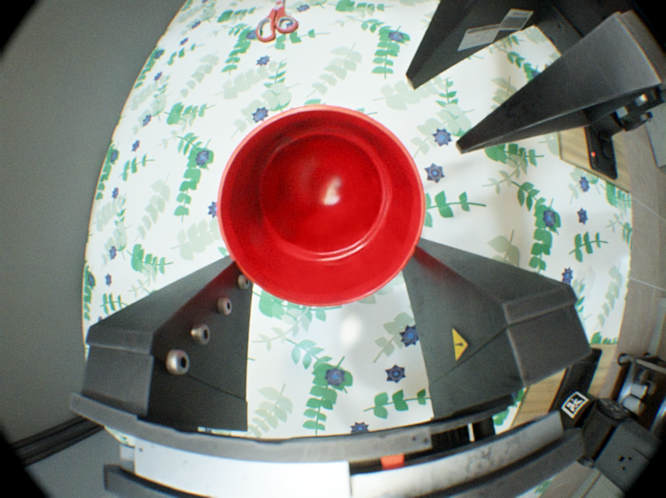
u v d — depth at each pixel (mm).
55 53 175
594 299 268
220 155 354
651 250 783
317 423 310
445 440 65
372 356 309
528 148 299
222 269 96
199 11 403
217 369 75
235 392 85
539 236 290
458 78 319
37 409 197
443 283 81
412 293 117
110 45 291
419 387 298
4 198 171
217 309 84
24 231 227
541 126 88
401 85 328
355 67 339
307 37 354
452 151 314
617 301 258
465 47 87
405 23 336
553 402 252
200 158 359
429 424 70
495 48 313
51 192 280
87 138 336
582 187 282
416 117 323
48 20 114
